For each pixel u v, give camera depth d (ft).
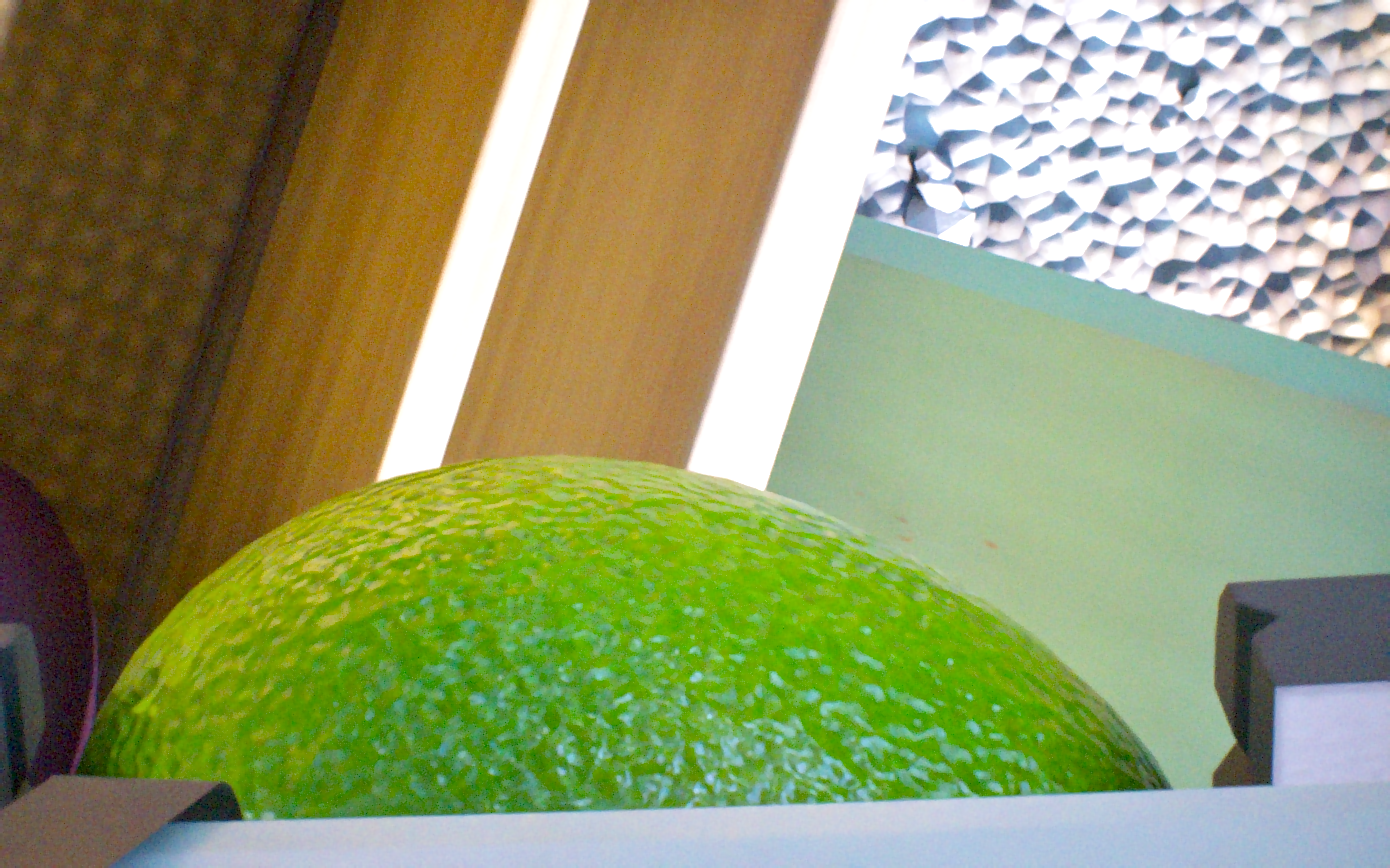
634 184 1.203
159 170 1.441
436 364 1.325
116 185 1.435
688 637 0.546
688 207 1.167
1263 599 0.589
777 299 1.130
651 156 1.198
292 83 1.473
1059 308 1.450
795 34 1.135
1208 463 1.335
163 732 0.557
